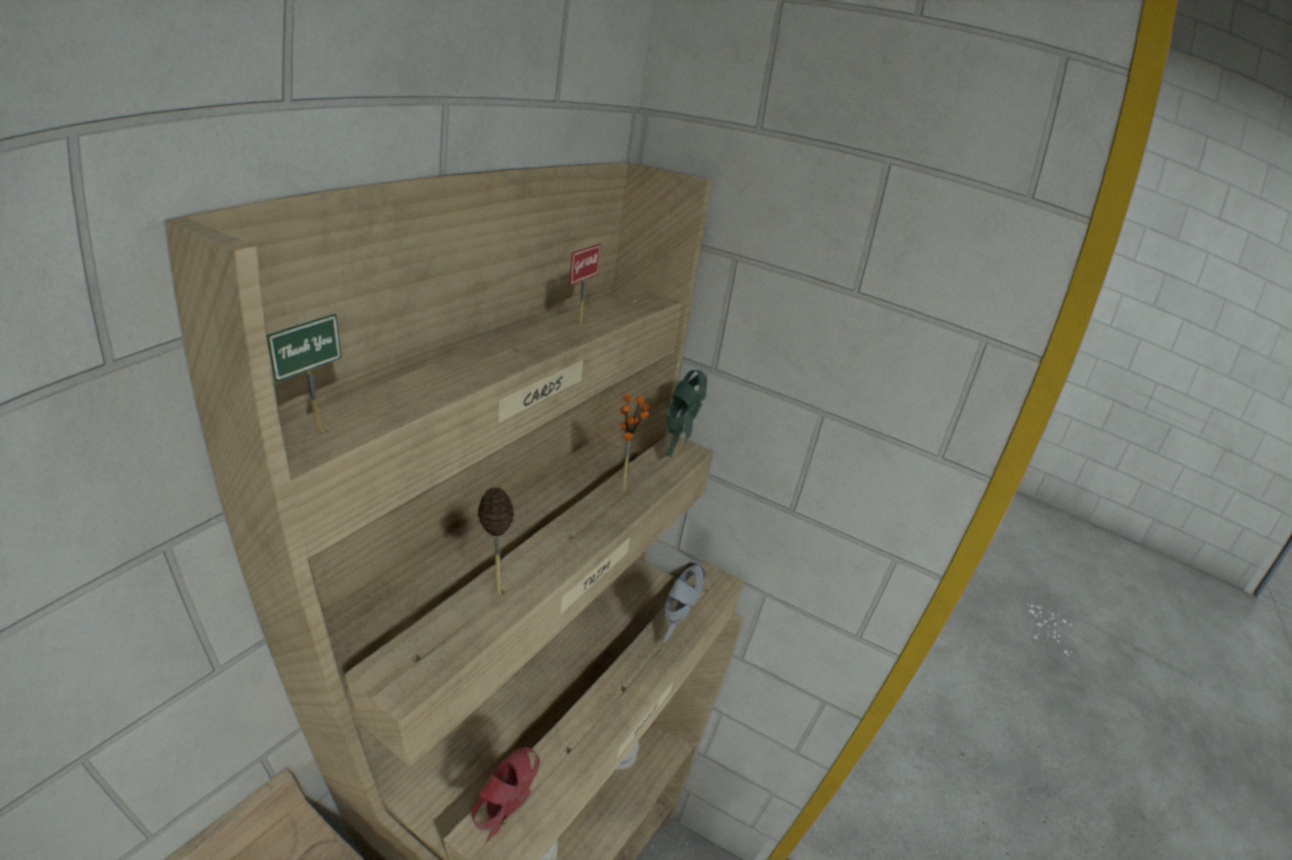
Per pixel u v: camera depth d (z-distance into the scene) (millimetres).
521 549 808
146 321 452
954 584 956
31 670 415
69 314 386
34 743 421
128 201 399
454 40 616
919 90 731
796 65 806
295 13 453
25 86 286
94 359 418
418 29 571
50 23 281
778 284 953
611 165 940
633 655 972
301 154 525
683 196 947
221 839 666
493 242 789
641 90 949
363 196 593
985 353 813
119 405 452
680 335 1045
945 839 1654
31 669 415
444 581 836
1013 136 687
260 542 537
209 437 524
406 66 581
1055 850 1583
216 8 390
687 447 1089
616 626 1118
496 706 930
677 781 1537
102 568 473
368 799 724
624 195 1003
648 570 1262
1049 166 676
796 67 808
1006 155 702
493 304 835
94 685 484
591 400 1164
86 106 336
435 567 856
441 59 614
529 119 769
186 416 517
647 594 1201
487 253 787
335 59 509
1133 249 2785
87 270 389
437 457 644
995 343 800
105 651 491
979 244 766
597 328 868
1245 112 2138
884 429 941
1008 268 755
